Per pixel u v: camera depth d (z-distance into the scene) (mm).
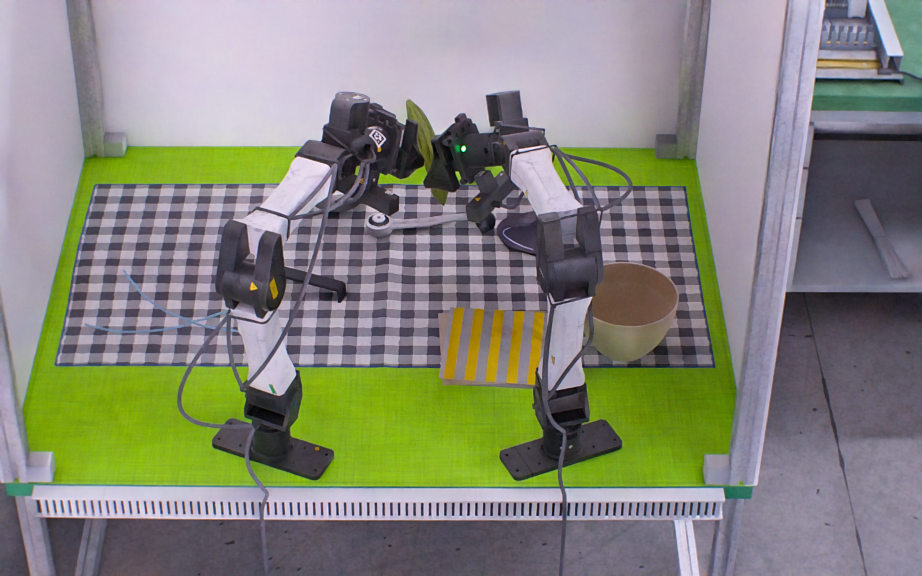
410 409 3334
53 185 3594
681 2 3751
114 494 3168
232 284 2972
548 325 3016
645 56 3826
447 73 3848
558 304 3014
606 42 3806
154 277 3610
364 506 3174
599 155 3937
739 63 3355
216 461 3228
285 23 3774
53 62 3580
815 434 4411
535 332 3491
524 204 3801
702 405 3349
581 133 3938
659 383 3393
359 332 3492
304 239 3706
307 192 3035
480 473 3213
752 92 3217
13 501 4215
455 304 3557
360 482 3193
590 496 3177
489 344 3464
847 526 4181
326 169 3063
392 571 4070
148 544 4121
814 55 2685
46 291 3534
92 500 3167
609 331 3337
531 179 3069
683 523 3892
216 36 3791
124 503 3167
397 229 3732
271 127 3923
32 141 3400
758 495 4255
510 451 3240
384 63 3832
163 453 3241
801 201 4247
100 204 3789
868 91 4059
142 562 4079
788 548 4129
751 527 4178
